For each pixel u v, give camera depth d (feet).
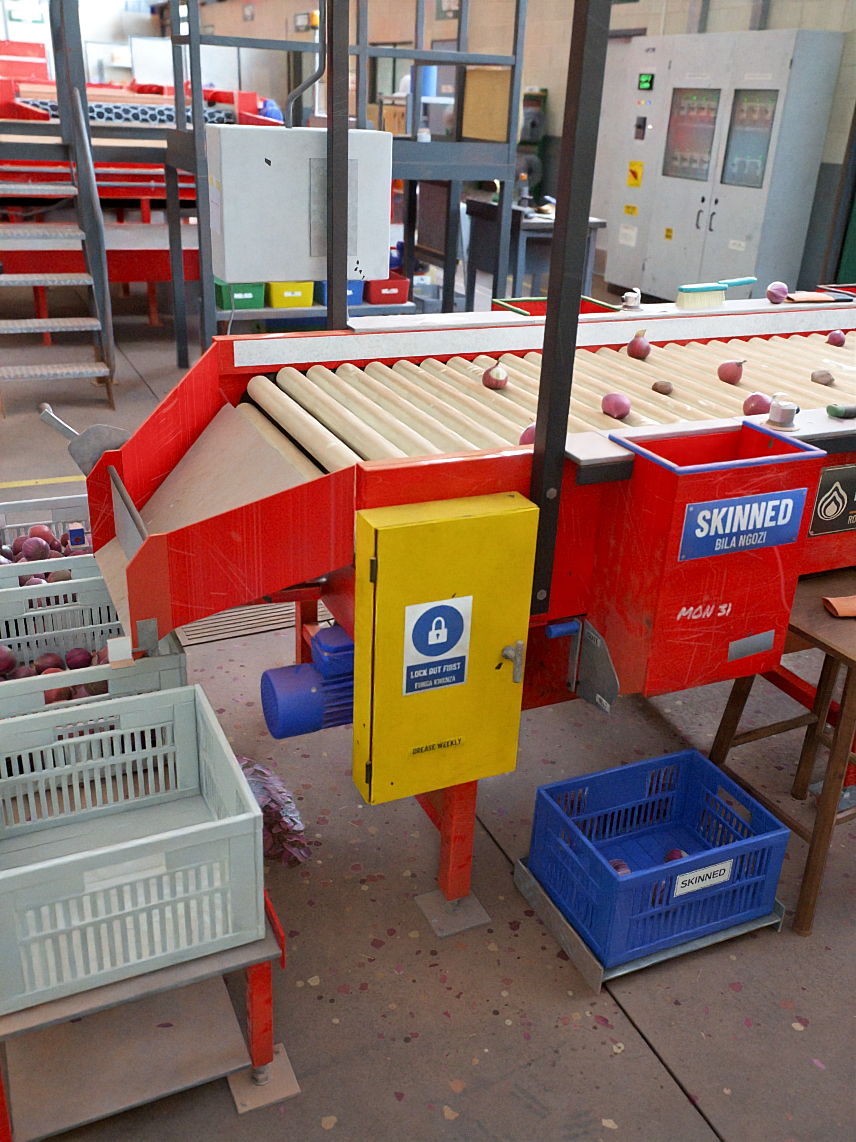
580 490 5.961
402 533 5.250
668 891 6.408
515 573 5.656
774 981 6.599
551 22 33.226
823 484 6.766
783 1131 5.649
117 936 5.305
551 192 34.514
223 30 66.765
